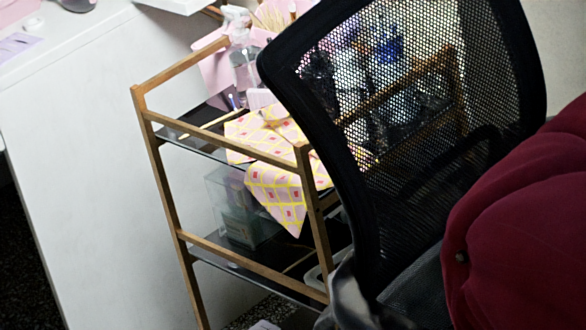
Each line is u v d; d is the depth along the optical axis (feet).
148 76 9.193
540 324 4.844
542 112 6.862
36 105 8.661
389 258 6.441
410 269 7.084
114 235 9.325
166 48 9.236
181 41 9.306
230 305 10.201
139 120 8.199
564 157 5.152
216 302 10.100
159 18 9.137
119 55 8.994
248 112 8.274
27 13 9.164
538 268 4.815
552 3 7.792
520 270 4.856
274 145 7.864
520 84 6.725
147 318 9.697
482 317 5.054
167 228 9.621
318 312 7.917
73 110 8.858
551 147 5.212
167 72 8.214
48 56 8.632
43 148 8.774
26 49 8.683
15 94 8.538
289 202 7.529
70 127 8.874
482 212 5.030
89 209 9.133
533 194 4.984
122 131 9.160
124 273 9.462
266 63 5.859
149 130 8.221
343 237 8.438
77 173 8.998
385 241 6.287
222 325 10.196
